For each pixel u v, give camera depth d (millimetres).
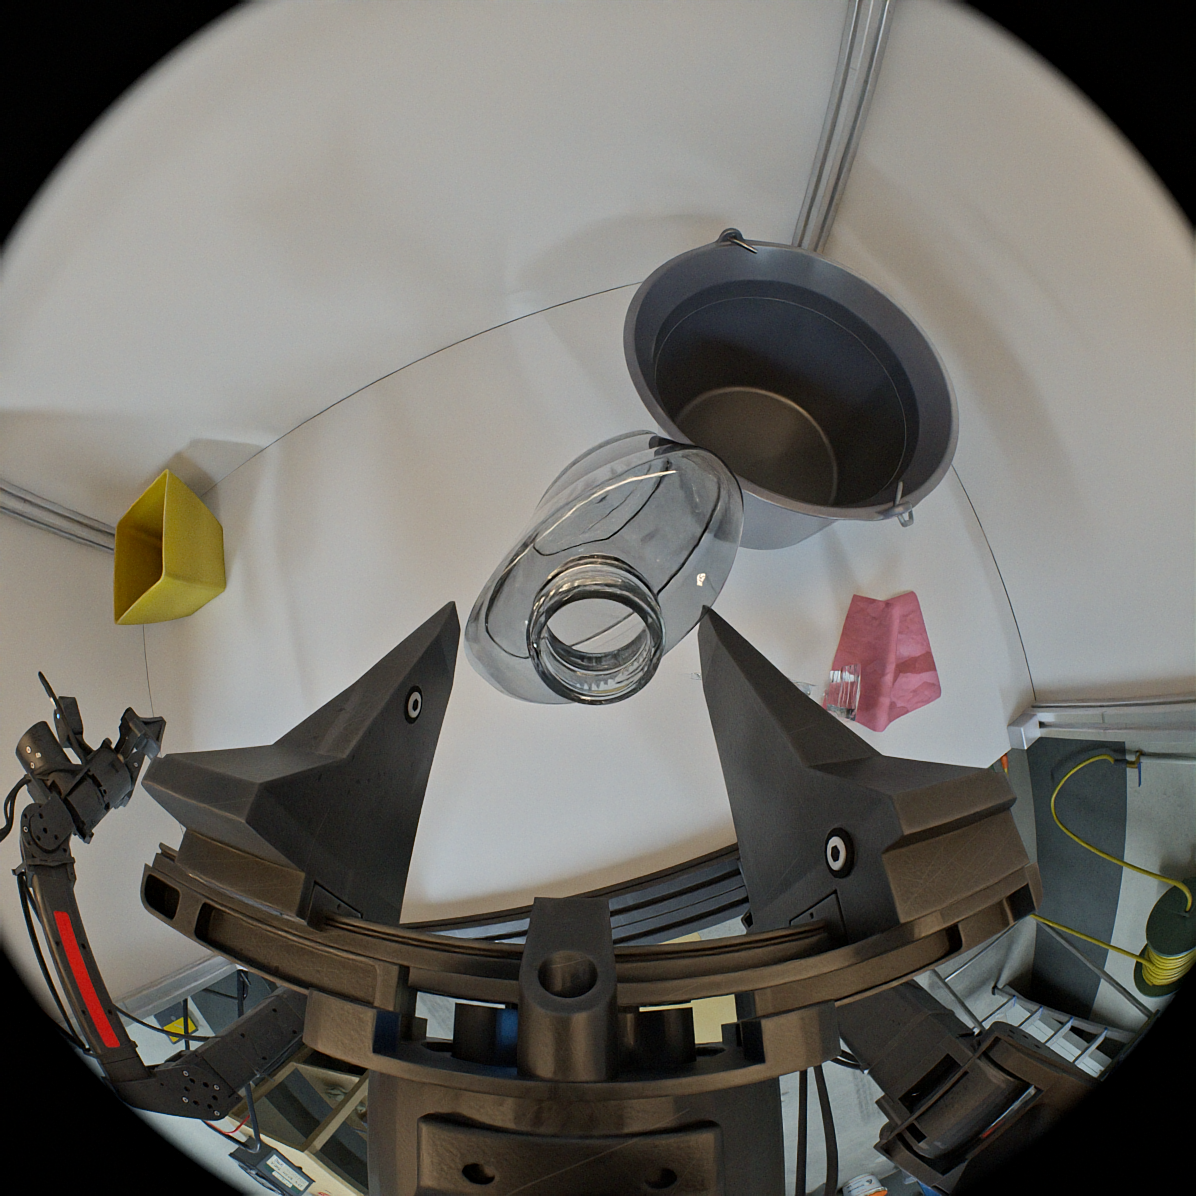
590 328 607
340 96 179
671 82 269
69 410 268
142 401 371
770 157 396
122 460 424
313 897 50
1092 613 326
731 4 143
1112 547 274
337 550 575
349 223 344
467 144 306
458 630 119
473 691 527
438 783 510
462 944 53
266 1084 638
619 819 489
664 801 489
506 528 559
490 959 51
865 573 516
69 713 220
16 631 256
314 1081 839
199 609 585
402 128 253
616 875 476
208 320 347
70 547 414
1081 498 307
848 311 379
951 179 248
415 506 575
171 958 322
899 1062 110
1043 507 376
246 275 327
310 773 56
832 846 57
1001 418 397
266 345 444
